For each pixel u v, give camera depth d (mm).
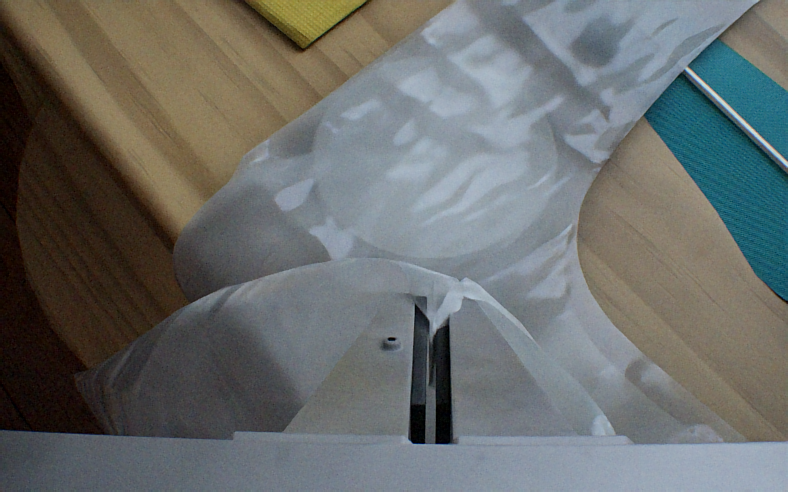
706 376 220
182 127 256
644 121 251
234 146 253
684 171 244
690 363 222
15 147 1155
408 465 98
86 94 263
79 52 270
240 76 263
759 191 238
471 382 143
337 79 261
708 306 228
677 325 226
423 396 147
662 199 241
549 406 136
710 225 237
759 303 228
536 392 139
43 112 607
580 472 97
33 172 588
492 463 99
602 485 95
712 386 219
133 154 254
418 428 147
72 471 97
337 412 134
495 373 145
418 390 149
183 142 254
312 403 137
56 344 1039
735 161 243
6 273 1080
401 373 145
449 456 100
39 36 273
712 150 245
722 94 252
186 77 264
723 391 219
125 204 574
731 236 236
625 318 228
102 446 101
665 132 249
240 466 98
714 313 227
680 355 223
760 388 218
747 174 241
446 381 151
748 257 233
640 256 234
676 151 246
